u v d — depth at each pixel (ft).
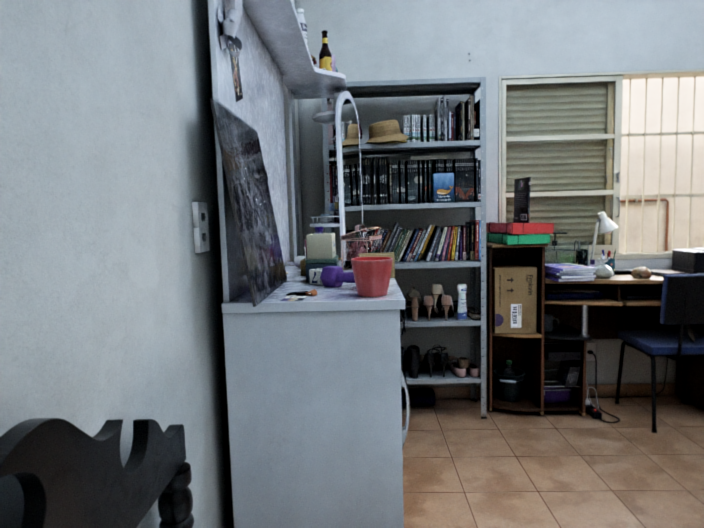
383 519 4.241
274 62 6.622
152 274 3.062
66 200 2.193
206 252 4.119
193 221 3.817
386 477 4.204
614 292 9.420
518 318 9.793
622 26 10.084
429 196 9.805
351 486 4.220
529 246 9.454
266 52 6.070
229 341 4.127
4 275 1.804
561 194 10.462
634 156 16.143
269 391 4.159
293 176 8.232
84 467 1.924
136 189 2.873
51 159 2.094
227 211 4.151
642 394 10.773
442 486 7.408
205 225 3.986
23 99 1.929
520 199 9.655
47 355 2.036
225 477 4.504
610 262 9.661
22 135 1.918
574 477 7.556
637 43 10.107
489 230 10.137
